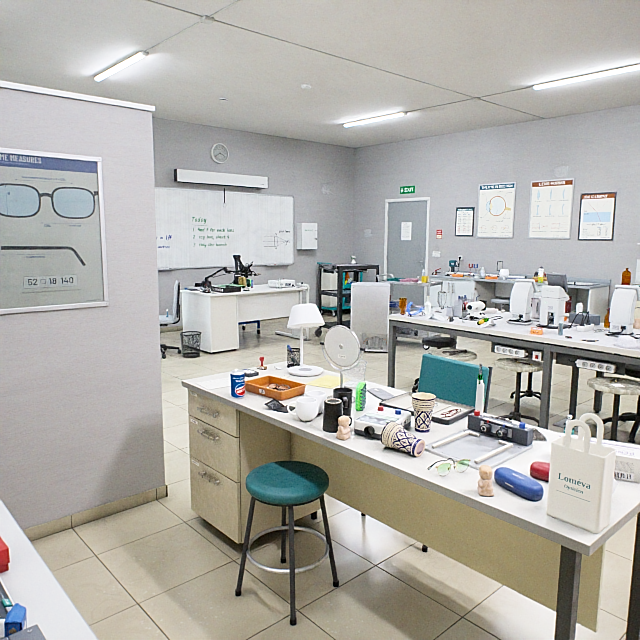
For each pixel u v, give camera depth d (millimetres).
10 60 5404
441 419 2170
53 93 2539
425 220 9620
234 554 2601
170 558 2566
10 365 2558
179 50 5079
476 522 1955
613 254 7401
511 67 5531
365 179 10562
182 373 5967
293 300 7823
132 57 5240
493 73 5740
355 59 5309
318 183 10189
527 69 5595
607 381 3748
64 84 6265
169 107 7374
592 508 1378
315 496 2150
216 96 6769
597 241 7537
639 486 1642
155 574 2445
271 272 9702
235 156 8959
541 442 1987
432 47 4957
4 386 2551
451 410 2278
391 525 2264
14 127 2461
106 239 2786
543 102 6973
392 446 1891
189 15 4264
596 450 1435
